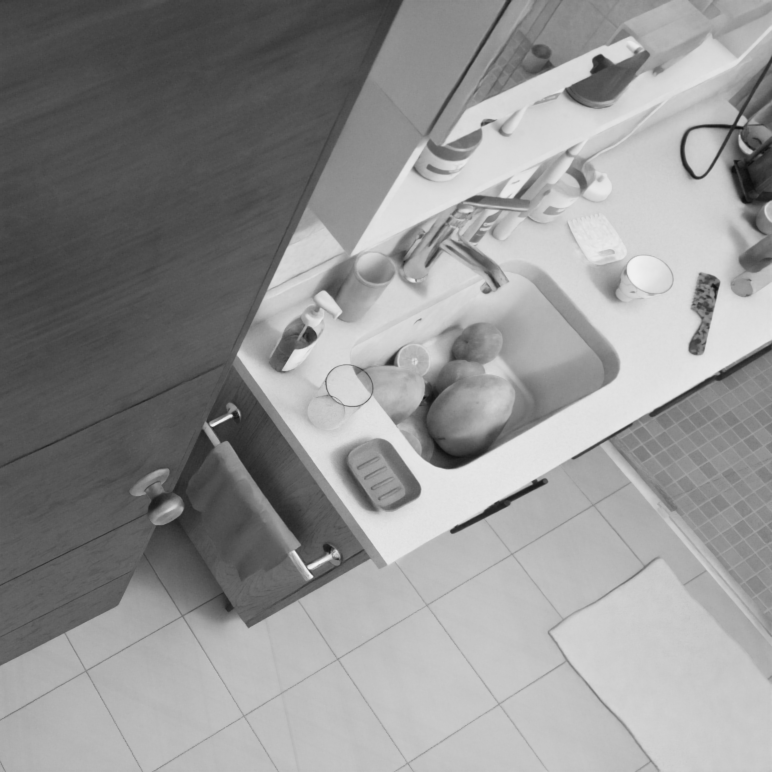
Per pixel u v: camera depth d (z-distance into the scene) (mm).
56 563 1054
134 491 878
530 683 1825
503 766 1759
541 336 1239
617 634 1862
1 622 1268
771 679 1842
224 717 1778
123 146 335
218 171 387
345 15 329
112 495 866
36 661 1810
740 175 1237
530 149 864
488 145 864
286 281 1081
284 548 1145
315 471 1075
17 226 348
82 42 274
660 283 1137
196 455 1489
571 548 1939
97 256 403
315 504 1132
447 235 1065
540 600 1892
